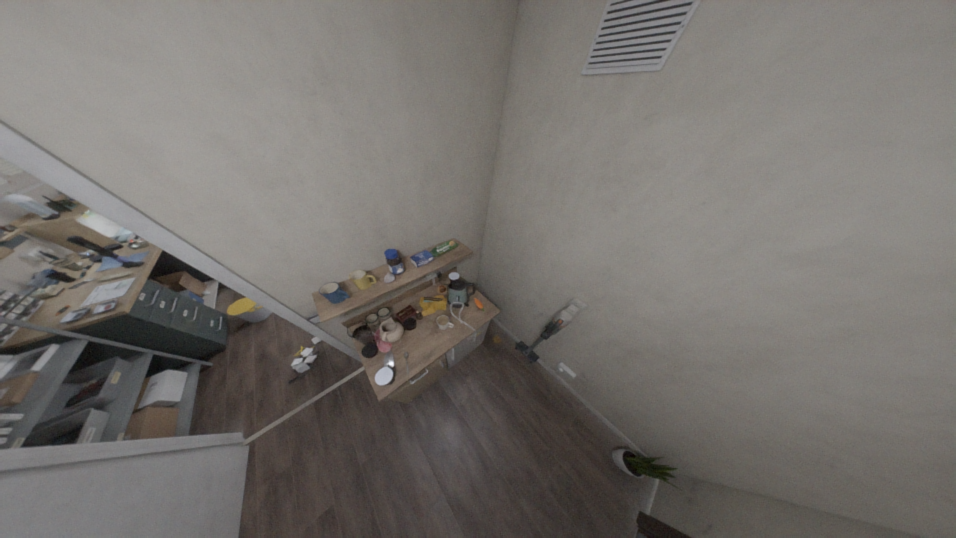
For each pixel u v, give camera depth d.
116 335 1.302
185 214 0.512
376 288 0.937
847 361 0.523
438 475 1.287
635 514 1.191
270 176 0.567
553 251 1.093
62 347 1.102
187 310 1.667
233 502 1.130
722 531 0.885
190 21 0.365
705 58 0.463
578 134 0.731
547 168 0.885
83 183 0.394
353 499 1.198
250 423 1.457
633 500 1.233
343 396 1.609
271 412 1.512
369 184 0.754
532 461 1.353
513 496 1.229
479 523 1.145
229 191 0.535
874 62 0.344
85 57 0.332
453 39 0.629
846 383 0.542
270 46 0.433
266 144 0.522
